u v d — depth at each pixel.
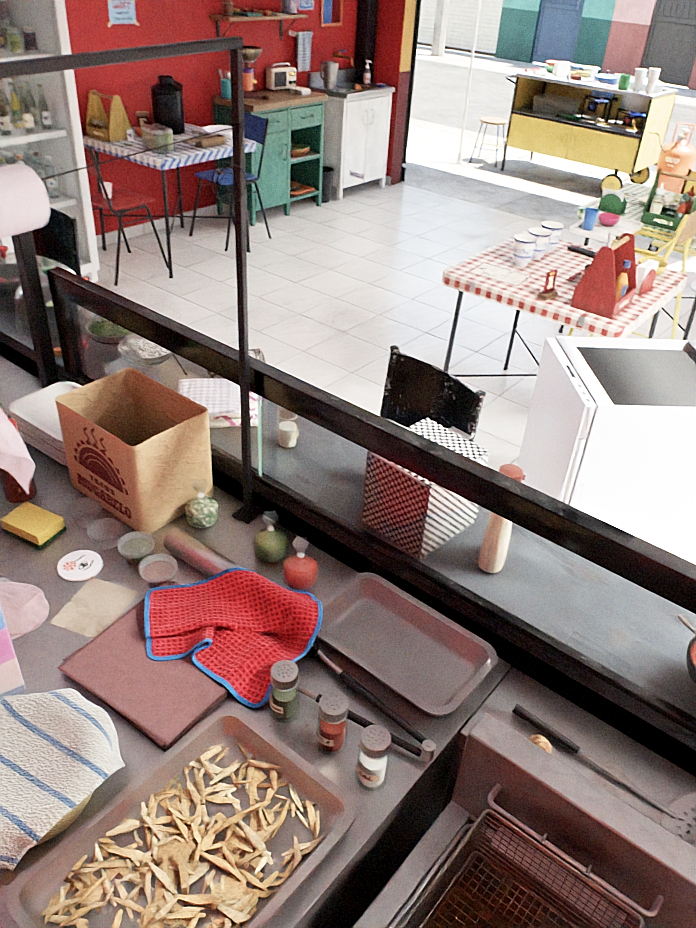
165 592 1.249
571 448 2.271
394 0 6.100
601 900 0.937
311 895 0.886
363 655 1.185
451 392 1.916
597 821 0.890
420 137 8.639
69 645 1.169
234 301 4.597
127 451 1.280
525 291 3.040
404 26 6.157
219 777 0.994
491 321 4.571
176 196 5.566
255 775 1.002
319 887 0.894
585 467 2.291
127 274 4.853
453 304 4.748
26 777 0.921
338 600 1.236
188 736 1.017
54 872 0.876
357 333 4.330
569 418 2.292
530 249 3.209
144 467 1.305
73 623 1.205
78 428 1.367
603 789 0.921
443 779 1.206
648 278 3.075
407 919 0.840
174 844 0.920
